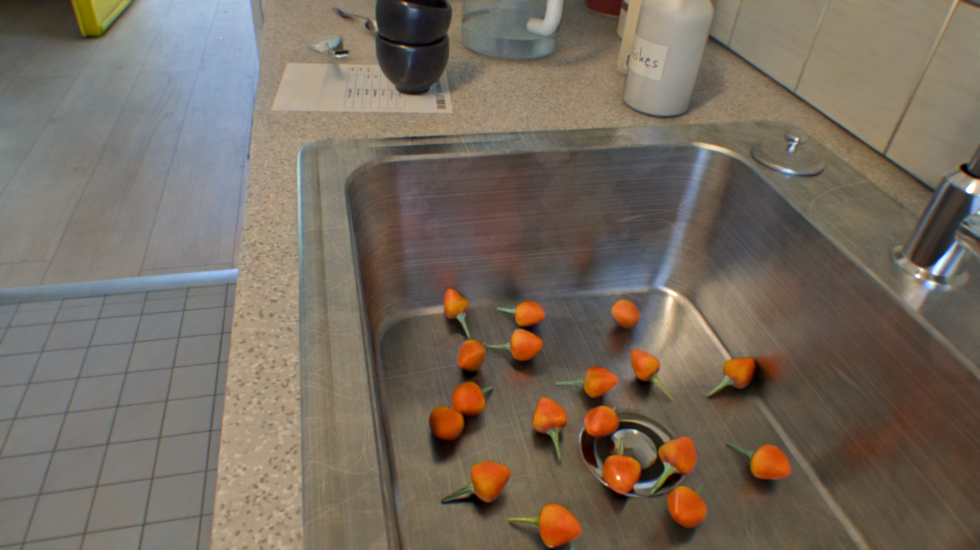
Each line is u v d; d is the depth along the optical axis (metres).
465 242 0.640
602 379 0.581
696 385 0.617
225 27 3.422
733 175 0.631
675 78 0.656
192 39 3.254
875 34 0.637
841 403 0.514
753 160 0.615
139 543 1.205
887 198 0.571
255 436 0.336
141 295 1.740
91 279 1.777
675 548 0.484
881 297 0.474
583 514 0.502
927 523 0.443
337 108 0.650
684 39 0.632
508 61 0.785
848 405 0.507
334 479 0.316
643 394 0.603
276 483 0.315
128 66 2.938
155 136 2.437
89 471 1.314
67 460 1.331
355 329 0.400
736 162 0.625
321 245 0.464
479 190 0.612
